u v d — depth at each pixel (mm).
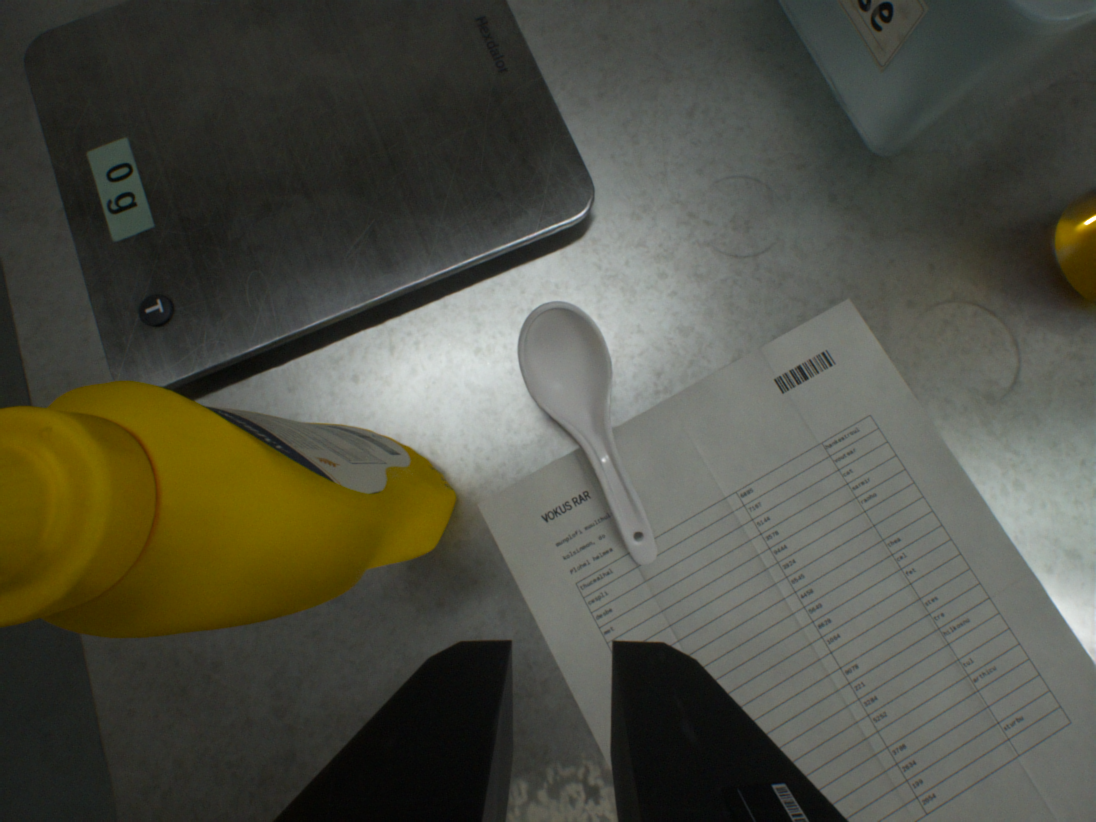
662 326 267
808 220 276
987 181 278
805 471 253
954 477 251
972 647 239
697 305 269
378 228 260
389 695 240
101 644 246
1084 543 246
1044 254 270
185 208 263
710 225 276
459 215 260
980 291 268
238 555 110
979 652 238
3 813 1033
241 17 282
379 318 271
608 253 275
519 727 237
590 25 298
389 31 279
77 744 1052
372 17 280
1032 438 255
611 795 231
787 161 282
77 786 1039
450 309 271
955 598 242
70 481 88
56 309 275
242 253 259
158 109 273
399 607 247
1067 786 228
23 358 270
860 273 270
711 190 280
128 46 280
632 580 246
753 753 68
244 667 243
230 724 239
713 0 299
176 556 102
